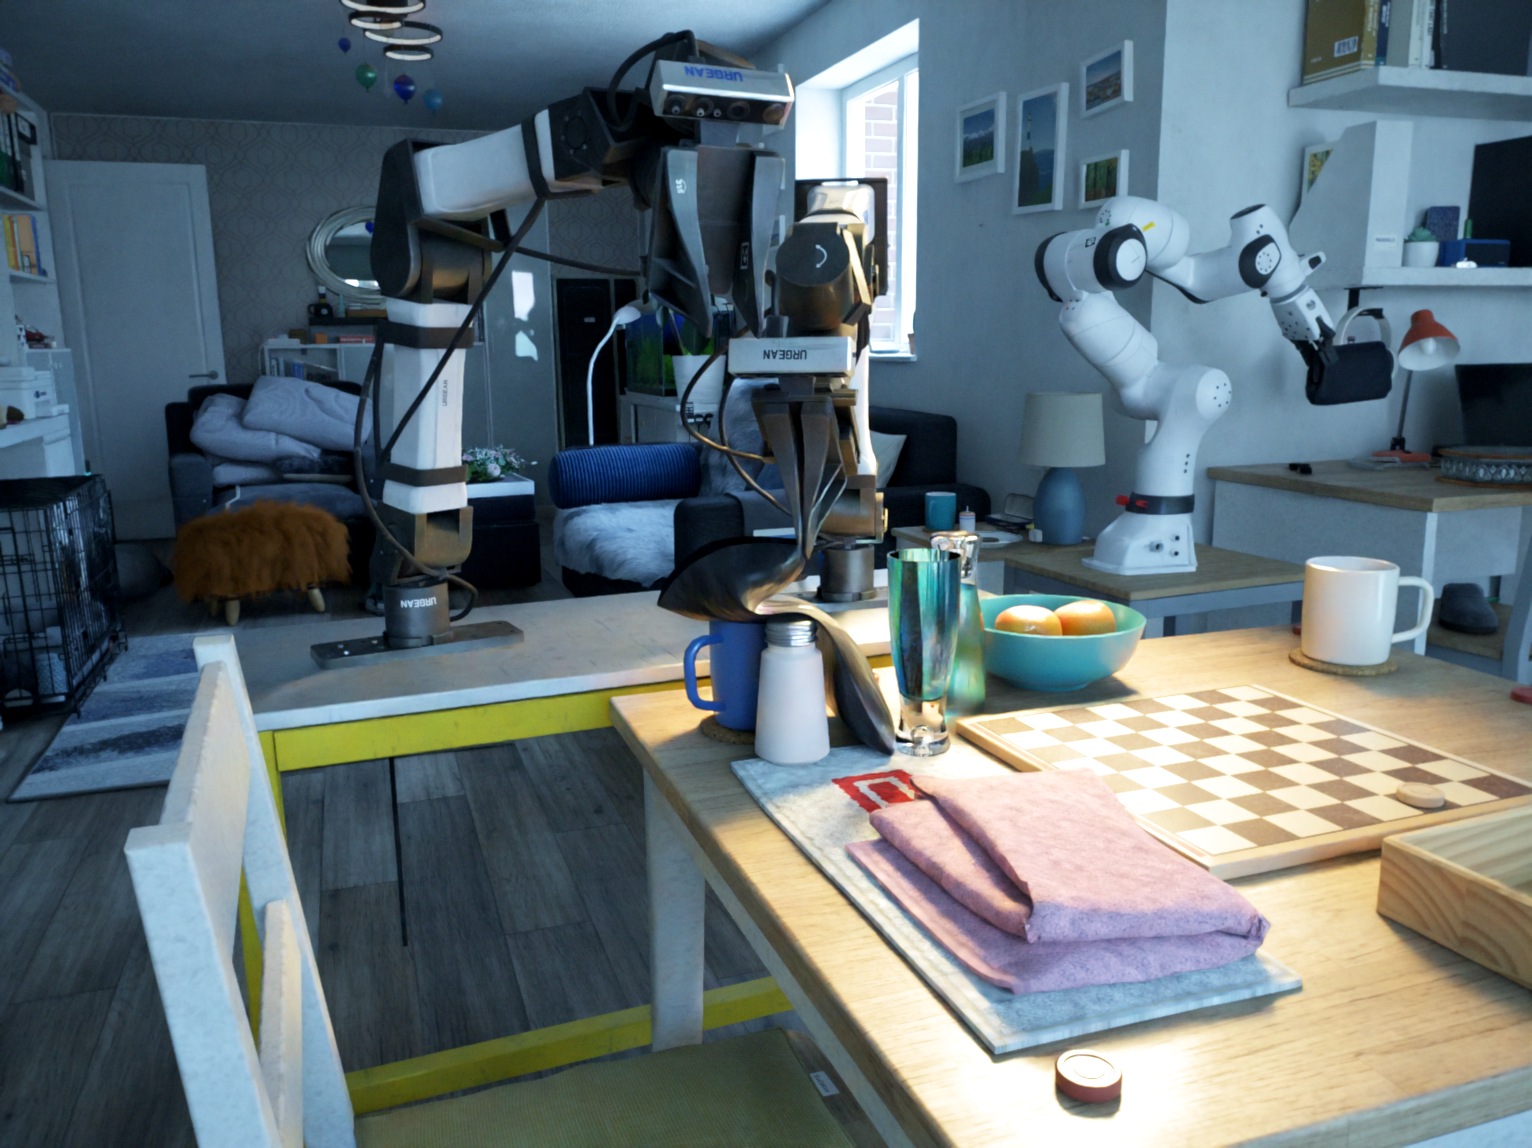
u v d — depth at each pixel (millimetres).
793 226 913
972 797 742
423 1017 1913
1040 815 717
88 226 6288
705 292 773
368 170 6865
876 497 1322
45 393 4221
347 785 2922
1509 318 3166
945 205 3710
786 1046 1009
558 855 2510
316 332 6731
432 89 5866
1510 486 2444
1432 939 636
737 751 943
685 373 5424
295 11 4463
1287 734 933
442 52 5121
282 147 6702
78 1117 1675
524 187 969
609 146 869
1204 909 602
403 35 4830
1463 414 2873
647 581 3389
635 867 2448
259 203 6715
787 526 3245
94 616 3702
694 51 793
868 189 1169
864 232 1003
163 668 3957
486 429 7044
